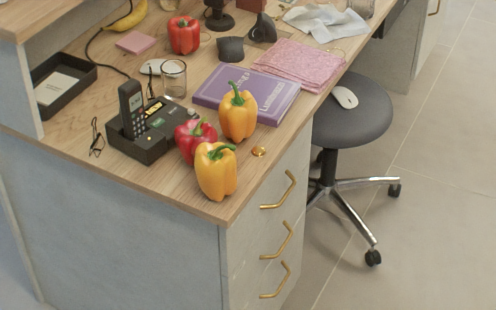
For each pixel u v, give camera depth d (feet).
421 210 7.599
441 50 10.323
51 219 5.238
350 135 6.174
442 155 8.375
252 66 5.420
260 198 4.673
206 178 4.061
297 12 6.132
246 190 4.326
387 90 9.420
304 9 6.192
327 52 5.537
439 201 7.725
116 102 4.981
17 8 4.210
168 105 4.810
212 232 4.311
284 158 4.905
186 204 4.199
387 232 7.311
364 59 9.327
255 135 4.766
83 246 5.241
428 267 6.934
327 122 6.259
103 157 4.494
